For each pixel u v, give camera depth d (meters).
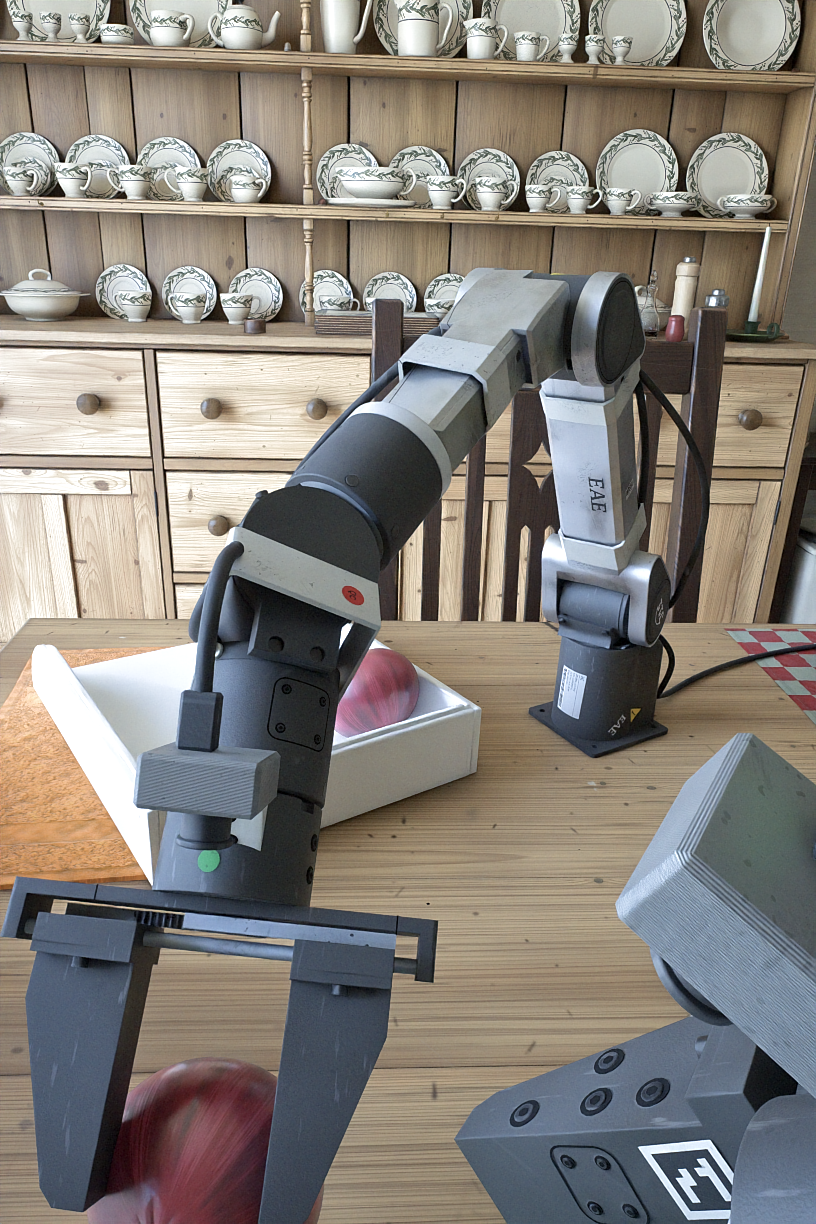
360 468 0.362
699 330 0.997
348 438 0.373
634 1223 0.187
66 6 2.083
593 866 0.591
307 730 0.315
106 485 2.135
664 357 1.005
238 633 0.346
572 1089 0.203
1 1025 0.458
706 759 0.723
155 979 0.489
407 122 2.232
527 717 0.781
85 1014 0.283
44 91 2.170
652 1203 0.182
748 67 2.168
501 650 0.912
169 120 2.207
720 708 0.806
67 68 2.153
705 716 0.791
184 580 2.240
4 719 0.744
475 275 0.500
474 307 0.456
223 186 2.234
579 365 0.471
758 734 0.764
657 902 0.106
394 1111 0.418
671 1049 0.196
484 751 0.725
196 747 0.258
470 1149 0.210
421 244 2.348
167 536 2.191
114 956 0.284
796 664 0.898
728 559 2.297
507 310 0.445
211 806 0.242
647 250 2.379
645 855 0.119
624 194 2.173
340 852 0.598
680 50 2.197
